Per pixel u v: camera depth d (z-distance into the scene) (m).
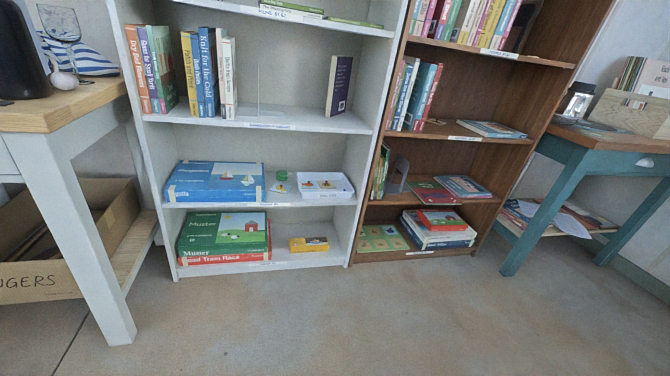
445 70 1.244
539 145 1.308
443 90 1.295
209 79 0.815
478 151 1.537
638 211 1.499
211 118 0.868
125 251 0.985
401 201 1.230
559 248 1.793
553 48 1.144
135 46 0.726
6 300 0.755
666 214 1.478
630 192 1.620
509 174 1.348
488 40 0.953
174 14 0.915
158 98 0.810
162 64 0.800
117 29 0.682
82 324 0.963
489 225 1.466
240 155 1.229
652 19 1.369
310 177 1.273
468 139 1.133
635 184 1.599
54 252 0.885
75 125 0.675
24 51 0.527
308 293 1.204
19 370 0.816
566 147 1.193
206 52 0.777
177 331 0.981
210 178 1.059
